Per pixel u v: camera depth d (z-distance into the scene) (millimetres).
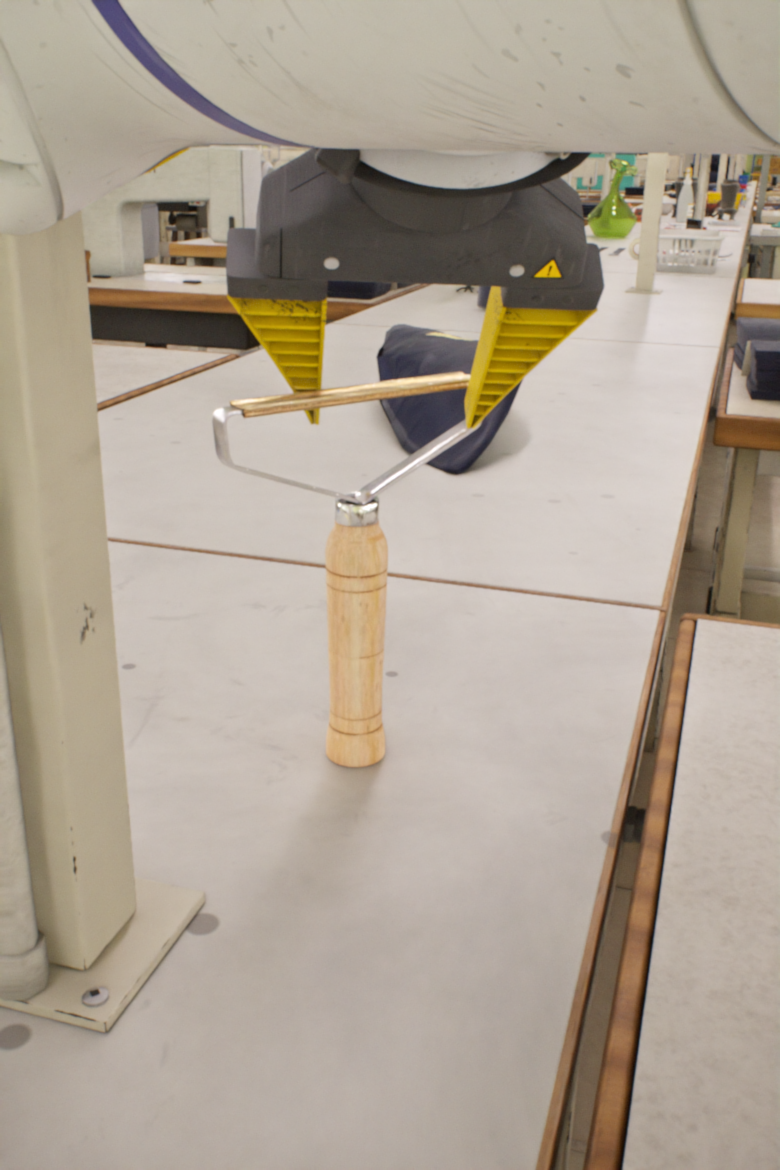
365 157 357
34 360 341
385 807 539
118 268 2720
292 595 794
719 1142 360
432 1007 414
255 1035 399
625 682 672
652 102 119
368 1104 371
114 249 2706
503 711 634
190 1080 379
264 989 421
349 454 1167
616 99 121
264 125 182
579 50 115
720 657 708
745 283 2834
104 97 200
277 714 626
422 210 388
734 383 1572
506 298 458
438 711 633
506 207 407
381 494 1033
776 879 491
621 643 726
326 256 422
